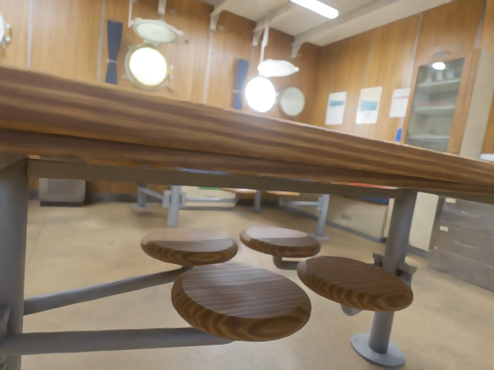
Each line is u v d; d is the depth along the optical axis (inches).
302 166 17.06
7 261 22.31
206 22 143.83
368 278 31.90
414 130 118.89
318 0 116.79
